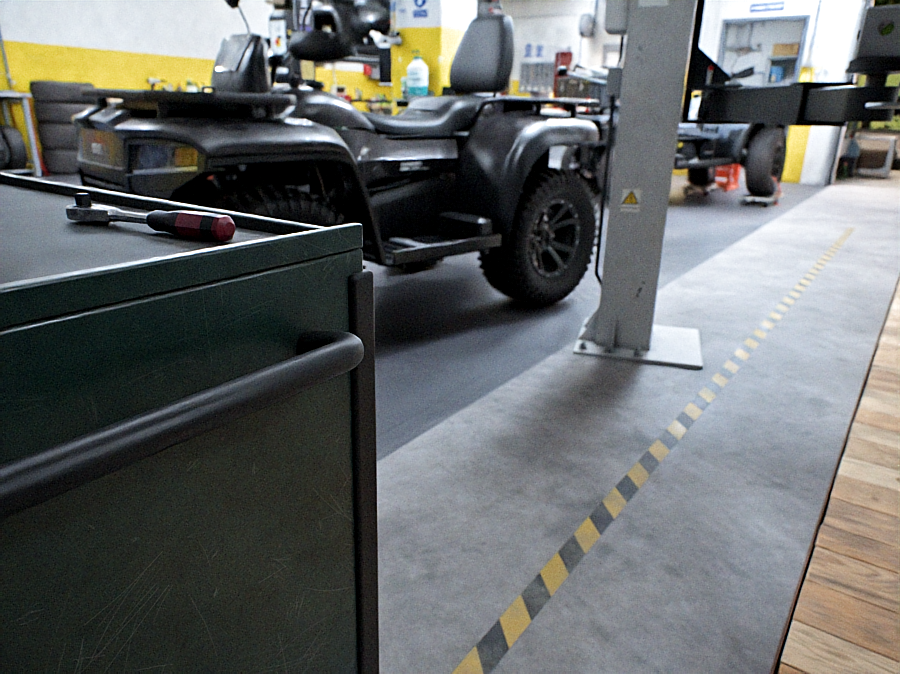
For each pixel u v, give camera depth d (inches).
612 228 105.02
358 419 24.81
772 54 467.12
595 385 96.96
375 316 125.76
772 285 154.60
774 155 281.33
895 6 55.94
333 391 23.67
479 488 70.27
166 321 17.72
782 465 76.56
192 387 18.80
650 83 97.41
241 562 21.72
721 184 330.57
